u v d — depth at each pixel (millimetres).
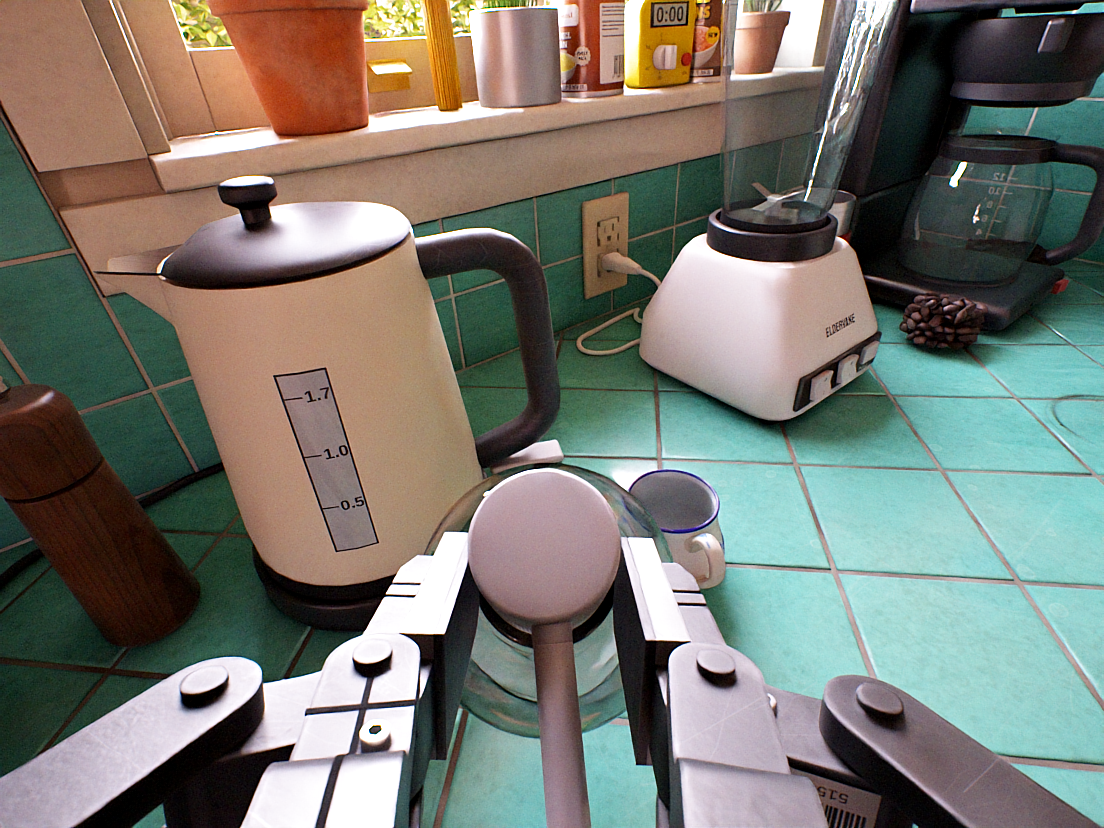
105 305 394
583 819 78
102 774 55
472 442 372
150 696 65
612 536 91
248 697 65
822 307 467
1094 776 261
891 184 702
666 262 745
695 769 52
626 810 259
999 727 281
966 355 586
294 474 286
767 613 342
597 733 288
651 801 261
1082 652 311
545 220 595
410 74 529
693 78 655
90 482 295
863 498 419
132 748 58
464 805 264
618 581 113
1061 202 777
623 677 101
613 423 517
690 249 512
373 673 70
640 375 586
